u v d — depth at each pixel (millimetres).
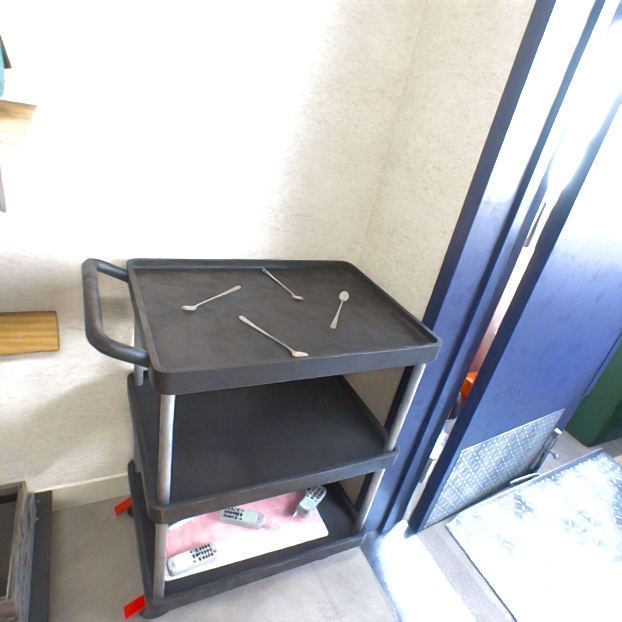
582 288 1277
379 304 1199
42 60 848
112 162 987
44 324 1081
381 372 1348
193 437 1116
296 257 1324
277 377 847
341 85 1120
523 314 1164
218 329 927
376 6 1060
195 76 971
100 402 1286
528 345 1277
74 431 1298
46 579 1092
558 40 853
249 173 1134
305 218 1270
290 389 1368
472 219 1003
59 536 1334
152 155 1015
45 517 1228
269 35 991
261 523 1306
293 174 1186
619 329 1626
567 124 975
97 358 1212
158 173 1040
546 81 890
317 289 1204
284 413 1265
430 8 1092
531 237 1109
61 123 910
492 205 1002
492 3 932
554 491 1820
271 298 1101
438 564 1509
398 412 1135
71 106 903
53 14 822
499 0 917
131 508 1389
